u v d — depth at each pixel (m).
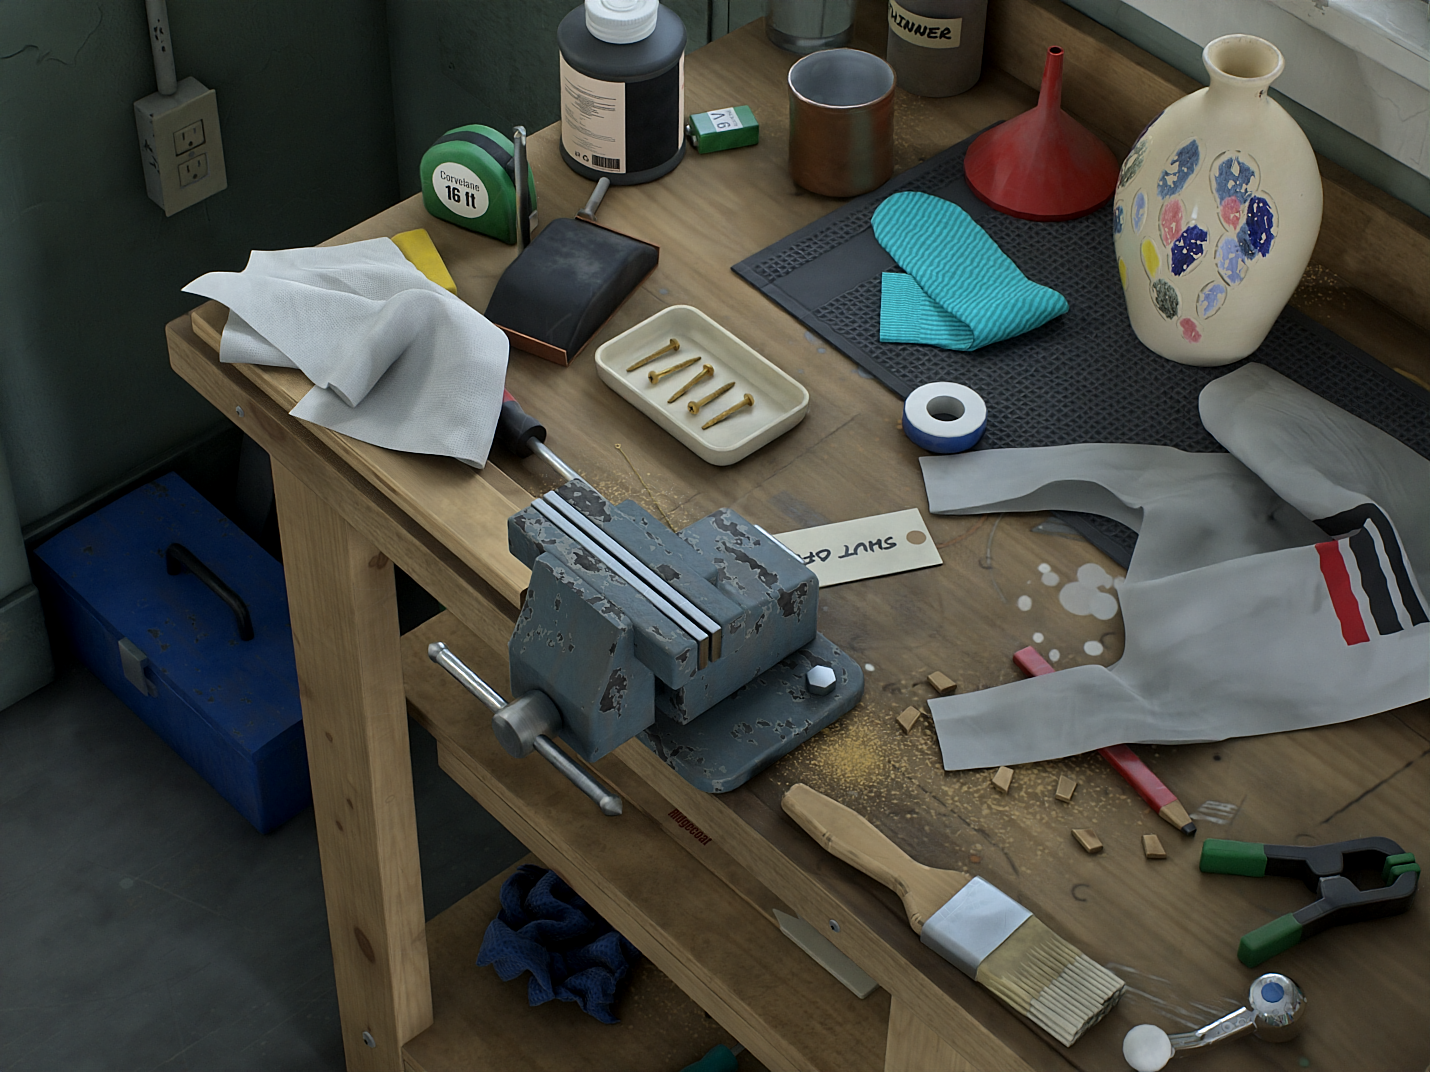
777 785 1.640
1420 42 1.788
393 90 2.899
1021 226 1.999
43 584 2.888
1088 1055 1.512
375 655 2.079
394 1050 2.413
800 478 1.821
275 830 2.769
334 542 2.003
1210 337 1.864
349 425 1.826
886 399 1.875
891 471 1.827
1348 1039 1.521
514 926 2.460
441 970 2.456
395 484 1.791
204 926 2.686
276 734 2.691
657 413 1.840
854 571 1.761
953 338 1.907
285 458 1.870
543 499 1.629
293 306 1.876
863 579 1.758
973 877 1.577
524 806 2.122
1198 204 1.794
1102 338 1.916
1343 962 1.557
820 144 1.994
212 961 2.658
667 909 2.054
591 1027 2.416
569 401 1.870
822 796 1.616
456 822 2.779
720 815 1.638
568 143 2.034
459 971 2.456
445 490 1.787
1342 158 1.944
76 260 2.730
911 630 1.728
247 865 2.738
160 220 2.777
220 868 2.735
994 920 1.553
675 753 1.638
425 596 2.993
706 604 1.568
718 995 2.020
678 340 1.908
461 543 1.756
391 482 1.792
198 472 2.988
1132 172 1.831
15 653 2.839
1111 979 1.528
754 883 2.065
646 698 1.608
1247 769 1.654
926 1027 1.679
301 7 2.753
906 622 1.733
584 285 1.898
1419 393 1.881
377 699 2.110
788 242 1.984
